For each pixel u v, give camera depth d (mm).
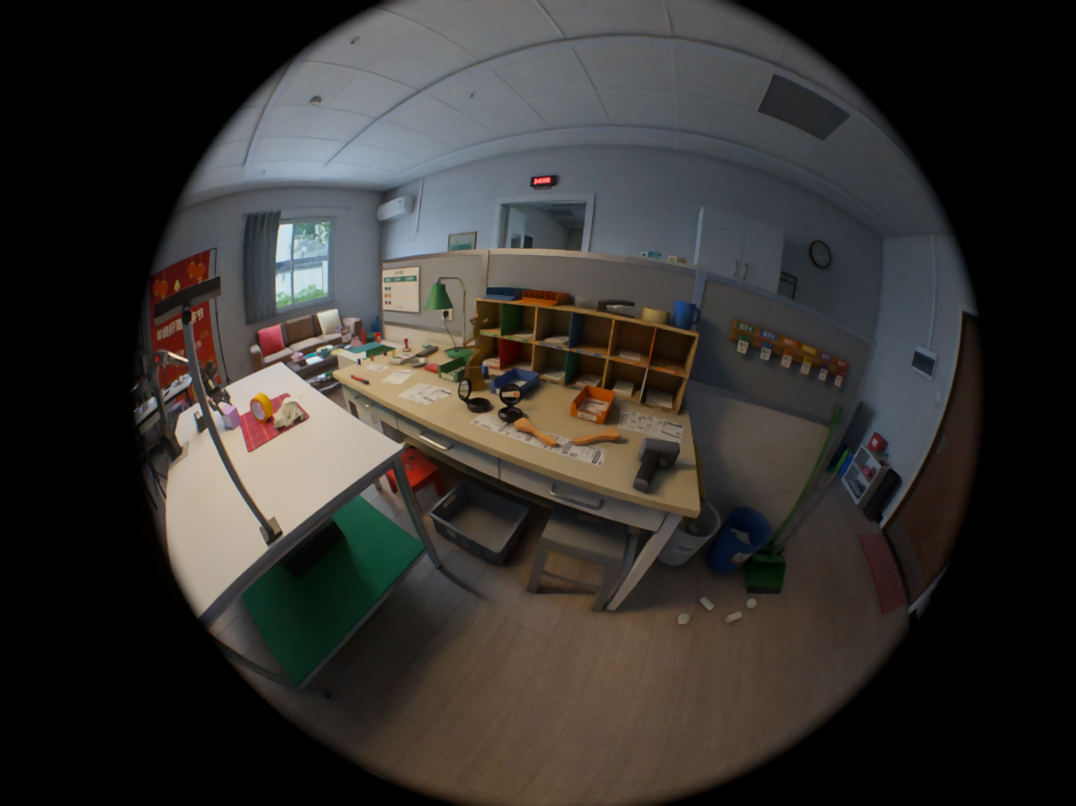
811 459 874
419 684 406
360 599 521
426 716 281
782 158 1029
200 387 122
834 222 1228
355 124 937
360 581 584
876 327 1321
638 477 542
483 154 2246
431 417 725
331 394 2140
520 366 1168
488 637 677
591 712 402
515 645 663
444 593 818
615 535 766
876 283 1164
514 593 885
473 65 668
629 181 2015
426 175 2679
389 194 3027
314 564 547
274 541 253
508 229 2800
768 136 860
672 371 861
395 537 813
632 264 940
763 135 884
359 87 485
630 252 2313
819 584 681
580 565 1052
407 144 1659
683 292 906
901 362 917
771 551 941
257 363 1591
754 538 958
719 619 720
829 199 1110
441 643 603
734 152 1333
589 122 1510
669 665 563
